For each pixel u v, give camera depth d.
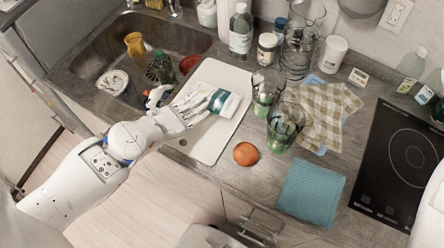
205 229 1.024
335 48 0.713
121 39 1.085
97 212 1.429
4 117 1.217
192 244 0.994
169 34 1.031
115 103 0.773
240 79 0.786
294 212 0.585
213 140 0.687
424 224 0.188
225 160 0.670
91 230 1.373
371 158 0.651
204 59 0.848
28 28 0.710
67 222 0.334
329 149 0.674
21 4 0.662
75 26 0.897
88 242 1.336
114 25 1.010
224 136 0.692
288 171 0.649
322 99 0.708
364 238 0.552
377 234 0.553
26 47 0.737
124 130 0.448
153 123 0.507
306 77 0.799
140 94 1.012
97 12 0.963
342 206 0.596
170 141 0.690
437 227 0.174
